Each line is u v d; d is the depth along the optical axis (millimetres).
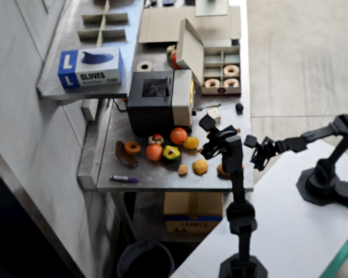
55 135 1844
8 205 1541
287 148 1752
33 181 1633
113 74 1643
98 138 2208
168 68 2592
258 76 3714
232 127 1599
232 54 2596
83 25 1912
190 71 2254
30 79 1617
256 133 3368
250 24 4114
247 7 4264
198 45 2526
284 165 2231
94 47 1819
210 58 2598
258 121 3434
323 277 2461
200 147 2232
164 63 2620
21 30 1551
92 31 1826
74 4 2009
